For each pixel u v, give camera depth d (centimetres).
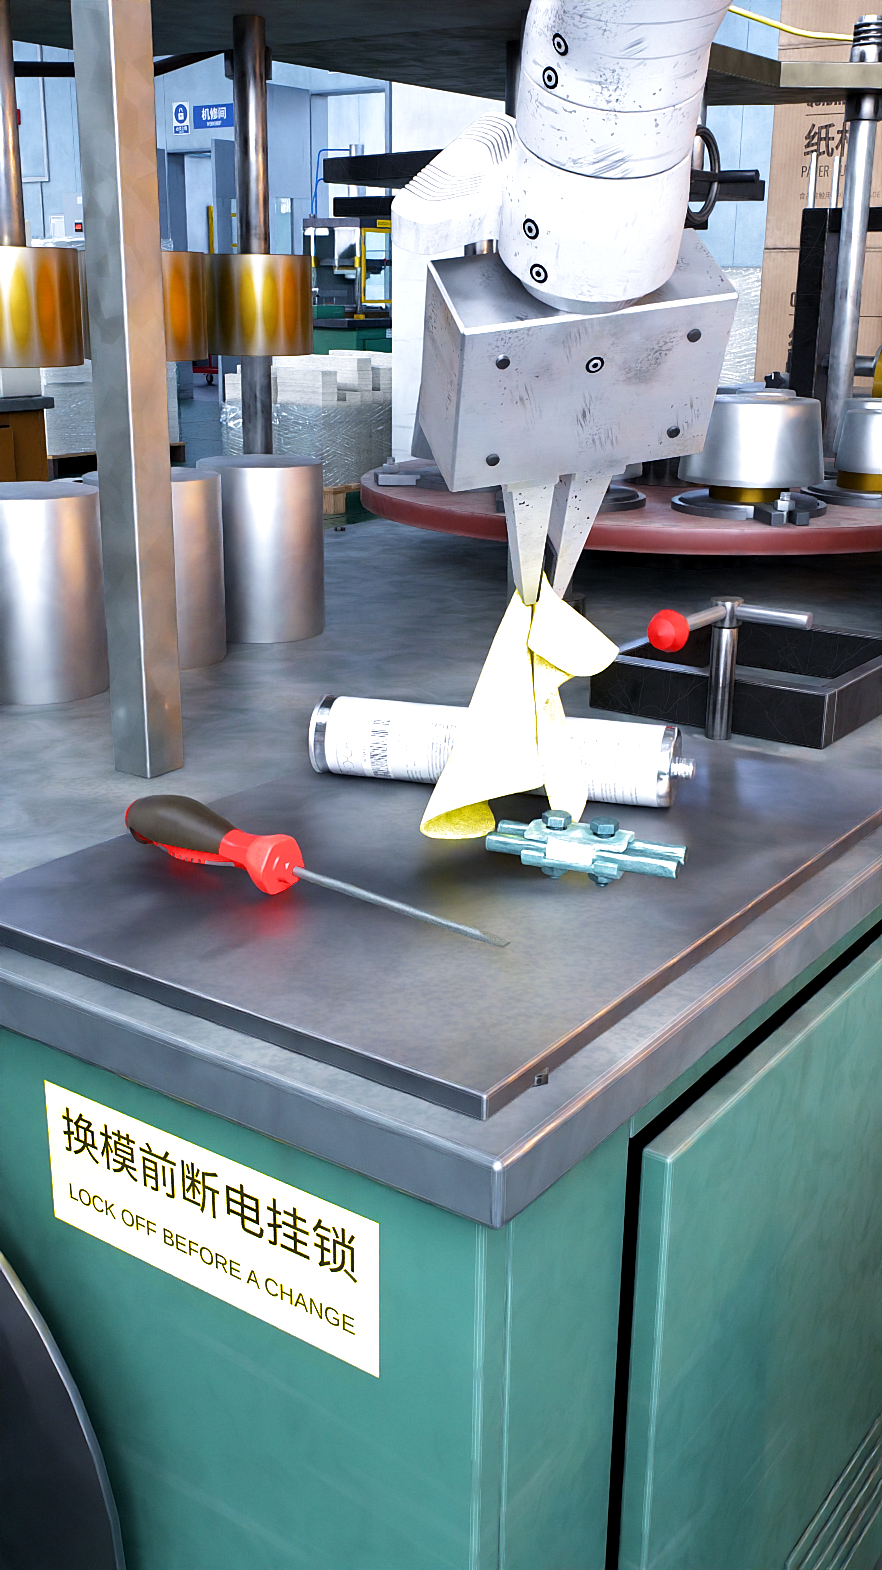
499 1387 63.4
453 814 86.2
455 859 81.5
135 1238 72.7
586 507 75.1
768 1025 211.7
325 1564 70.6
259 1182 66.5
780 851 83.2
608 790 88.7
